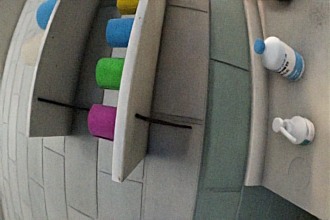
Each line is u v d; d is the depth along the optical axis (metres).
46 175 0.383
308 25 0.180
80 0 0.305
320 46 0.153
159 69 0.415
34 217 0.364
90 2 0.363
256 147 0.387
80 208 0.382
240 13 0.437
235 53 0.424
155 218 0.389
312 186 0.167
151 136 0.404
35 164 0.383
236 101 0.414
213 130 0.408
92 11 0.394
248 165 0.390
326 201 0.117
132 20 0.243
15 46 0.414
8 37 0.378
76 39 0.348
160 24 0.371
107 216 0.385
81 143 0.397
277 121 0.211
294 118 0.214
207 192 0.397
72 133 0.397
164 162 0.400
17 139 0.385
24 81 0.402
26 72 0.405
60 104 0.295
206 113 0.414
